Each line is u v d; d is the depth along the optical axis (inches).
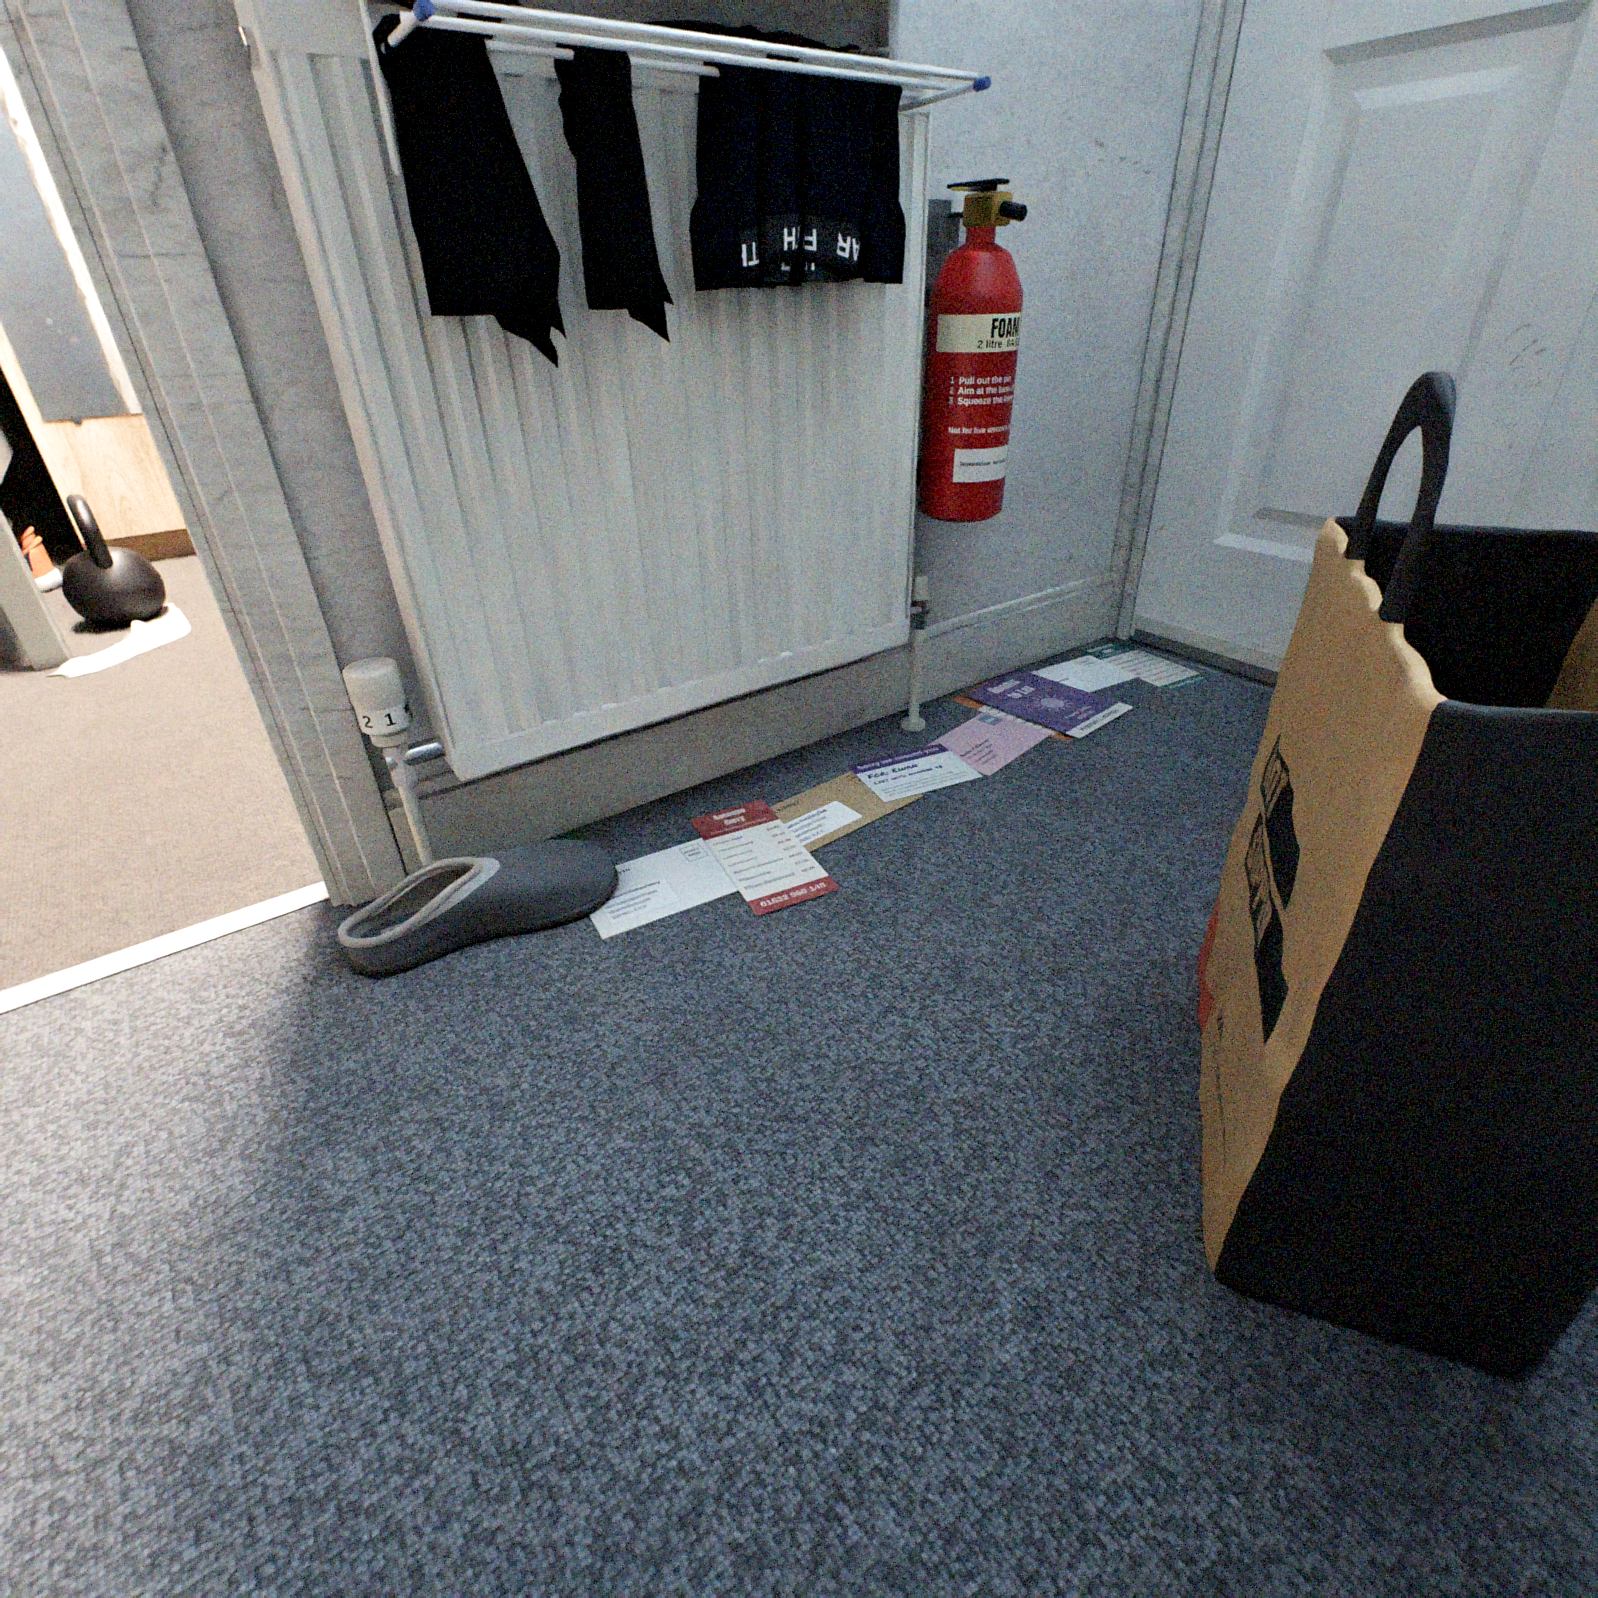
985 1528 17.95
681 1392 20.28
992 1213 23.98
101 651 63.54
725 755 45.08
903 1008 30.79
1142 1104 27.01
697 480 34.56
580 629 33.94
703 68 26.67
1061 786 43.89
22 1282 22.90
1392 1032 16.79
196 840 41.32
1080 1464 18.88
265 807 43.84
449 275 24.69
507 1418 19.89
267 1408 20.18
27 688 57.98
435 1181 25.23
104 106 22.98
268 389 28.06
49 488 91.87
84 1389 20.62
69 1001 32.03
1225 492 52.18
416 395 27.36
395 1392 20.42
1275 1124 19.14
